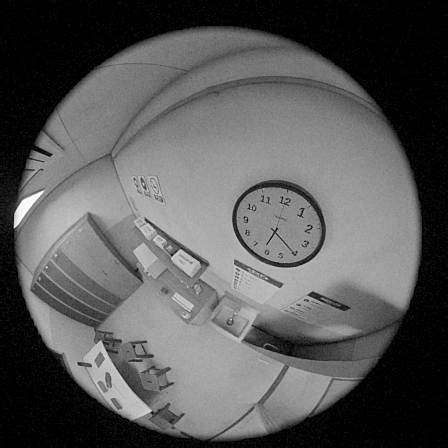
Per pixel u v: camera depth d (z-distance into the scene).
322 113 0.091
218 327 0.941
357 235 0.171
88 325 0.897
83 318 0.830
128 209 1.775
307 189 0.227
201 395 0.607
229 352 1.210
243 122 0.214
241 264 0.604
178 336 1.405
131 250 2.096
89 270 1.042
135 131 0.465
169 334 1.415
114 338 1.098
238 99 0.171
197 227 0.665
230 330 1.006
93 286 1.112
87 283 1.007
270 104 0.146
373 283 0.143
